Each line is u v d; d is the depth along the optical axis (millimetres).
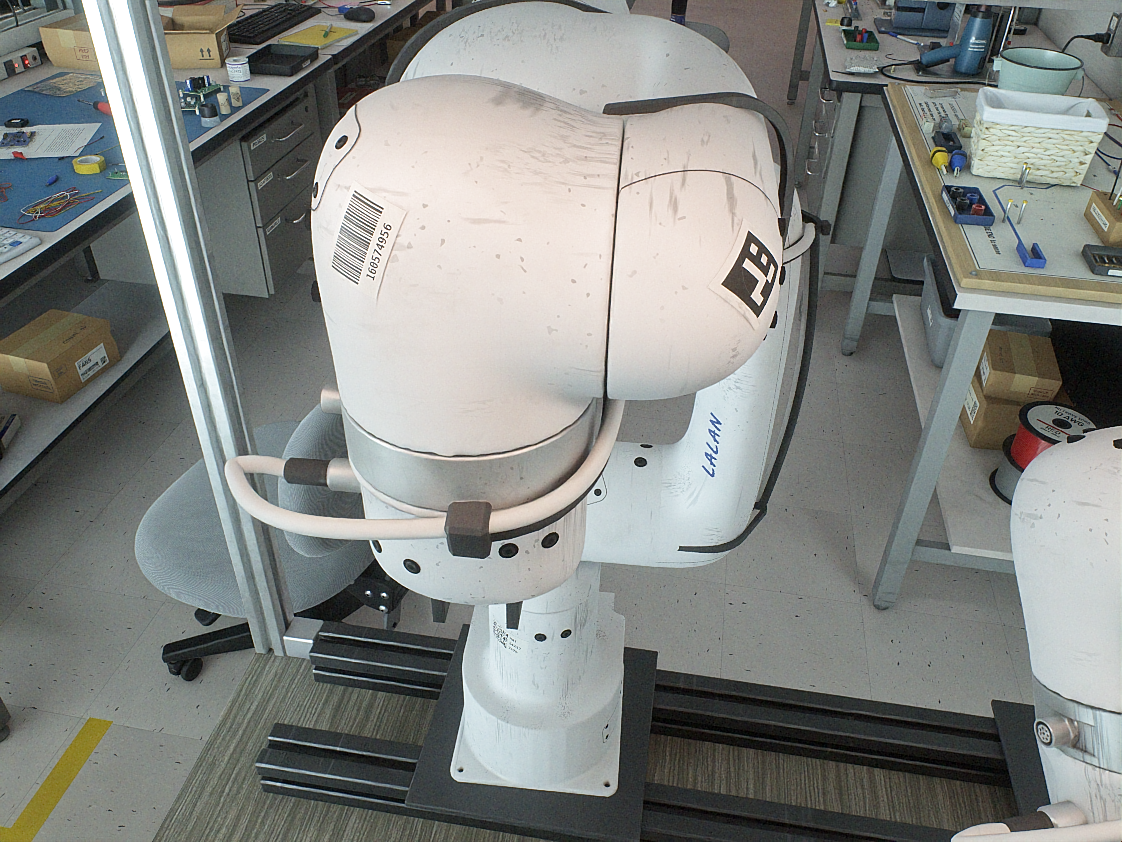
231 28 2755
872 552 2185
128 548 2133
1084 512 289
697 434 540
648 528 559
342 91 4096
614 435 273
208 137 2061
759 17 6740
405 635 820
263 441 1753
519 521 253
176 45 2456
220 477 723
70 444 2212
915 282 2919
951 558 1920
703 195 212
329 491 1352
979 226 1705
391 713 801
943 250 1659
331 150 216
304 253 2712
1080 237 1676
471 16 314
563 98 286
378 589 1603
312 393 2665
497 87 225
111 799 1626
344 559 1516
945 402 1696
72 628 1937
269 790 733
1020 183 1880
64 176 1850
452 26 311
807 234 460
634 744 729
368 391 239
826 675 1886
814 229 467
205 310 633
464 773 699
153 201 589
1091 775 297
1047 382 2058
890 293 2965
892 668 1905
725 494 535
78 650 1890
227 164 2345
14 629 1931
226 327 665
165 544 1519
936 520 2283
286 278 2615
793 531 2238
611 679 688
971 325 1599
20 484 2061
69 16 2626
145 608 1987
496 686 677
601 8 362
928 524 2271
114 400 2361
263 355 2825
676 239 209
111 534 2170
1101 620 287
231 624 1956
